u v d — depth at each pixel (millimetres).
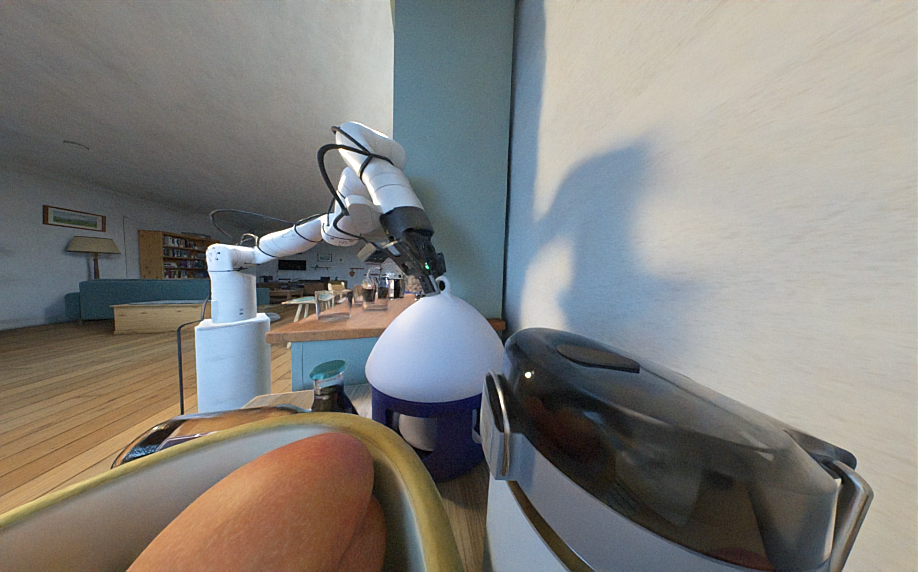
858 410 95
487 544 73
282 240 506
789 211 114
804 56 111
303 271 5571
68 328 2204
